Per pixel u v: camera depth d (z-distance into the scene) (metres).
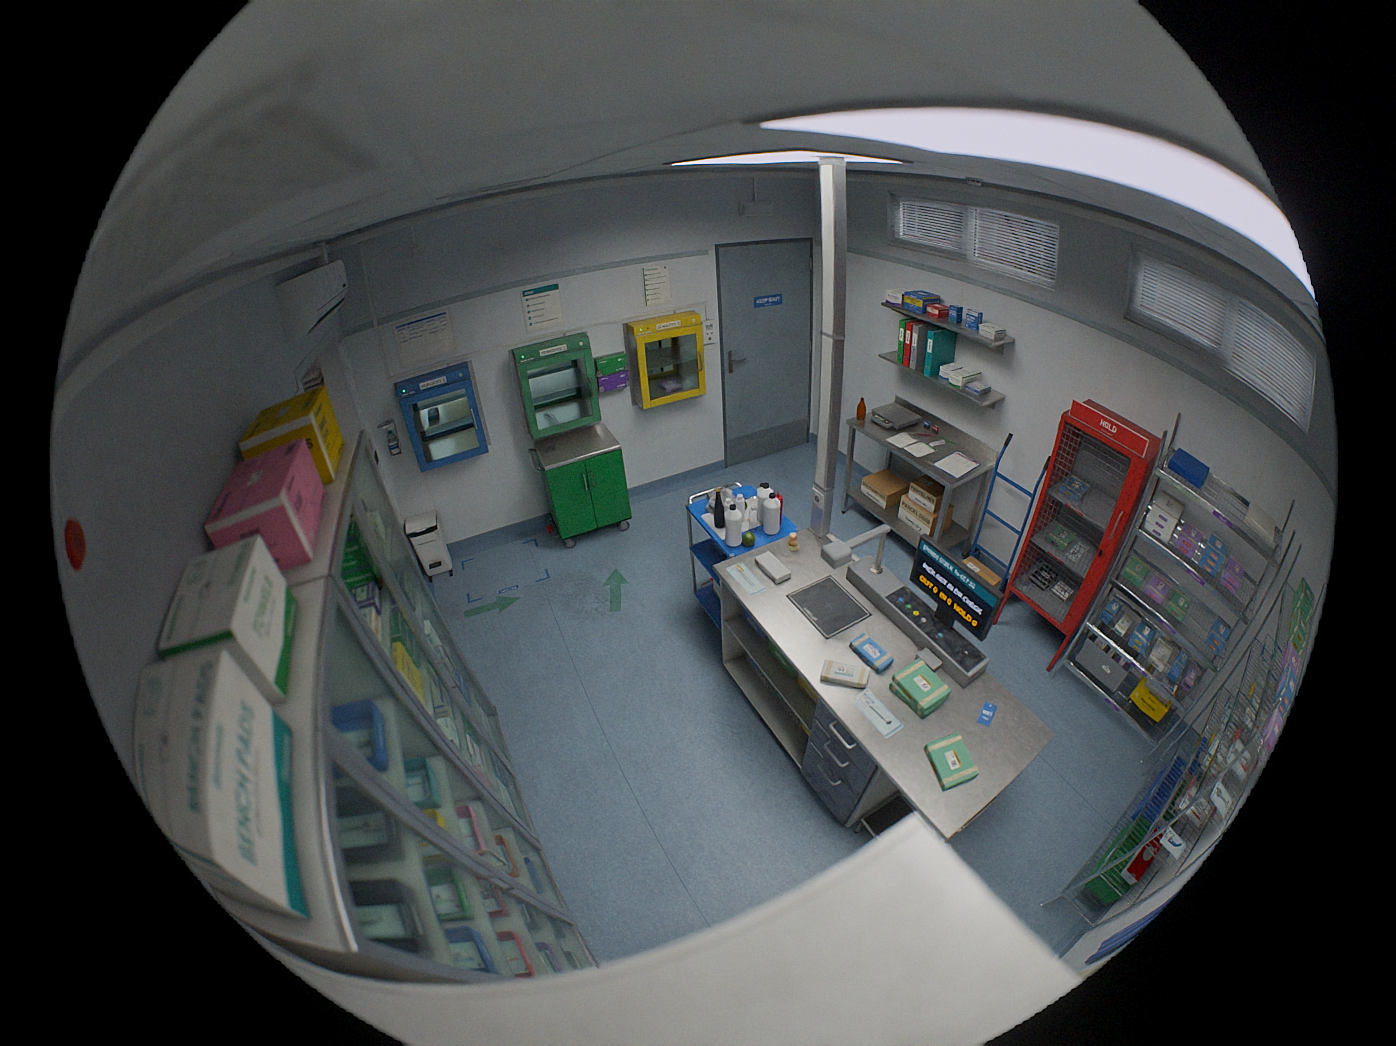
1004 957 0.264
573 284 3.602
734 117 0.777
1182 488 1.575
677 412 4.504
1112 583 2.070
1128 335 1.996
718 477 4.900
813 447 5.273
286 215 0.698
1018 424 2.968
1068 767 1.970
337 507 1.232
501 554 4.083
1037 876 1.453
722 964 0.352
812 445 5.309
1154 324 1.819
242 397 1.271
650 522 4.369
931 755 1.488
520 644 3.253
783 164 3.103
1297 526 0.945
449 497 3.884
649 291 3.884
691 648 3.196
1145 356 1.927
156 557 0.608
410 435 3.339
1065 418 2.217
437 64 0.242
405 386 3.194
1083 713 2.247
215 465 1.012
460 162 0.890
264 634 0.678
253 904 0.239
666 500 4.630
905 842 0.464
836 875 0.443
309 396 1.383
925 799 1.371
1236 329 1.299
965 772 1.390
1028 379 2.793
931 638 1.904
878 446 4.420
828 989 0.302
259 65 0.102
